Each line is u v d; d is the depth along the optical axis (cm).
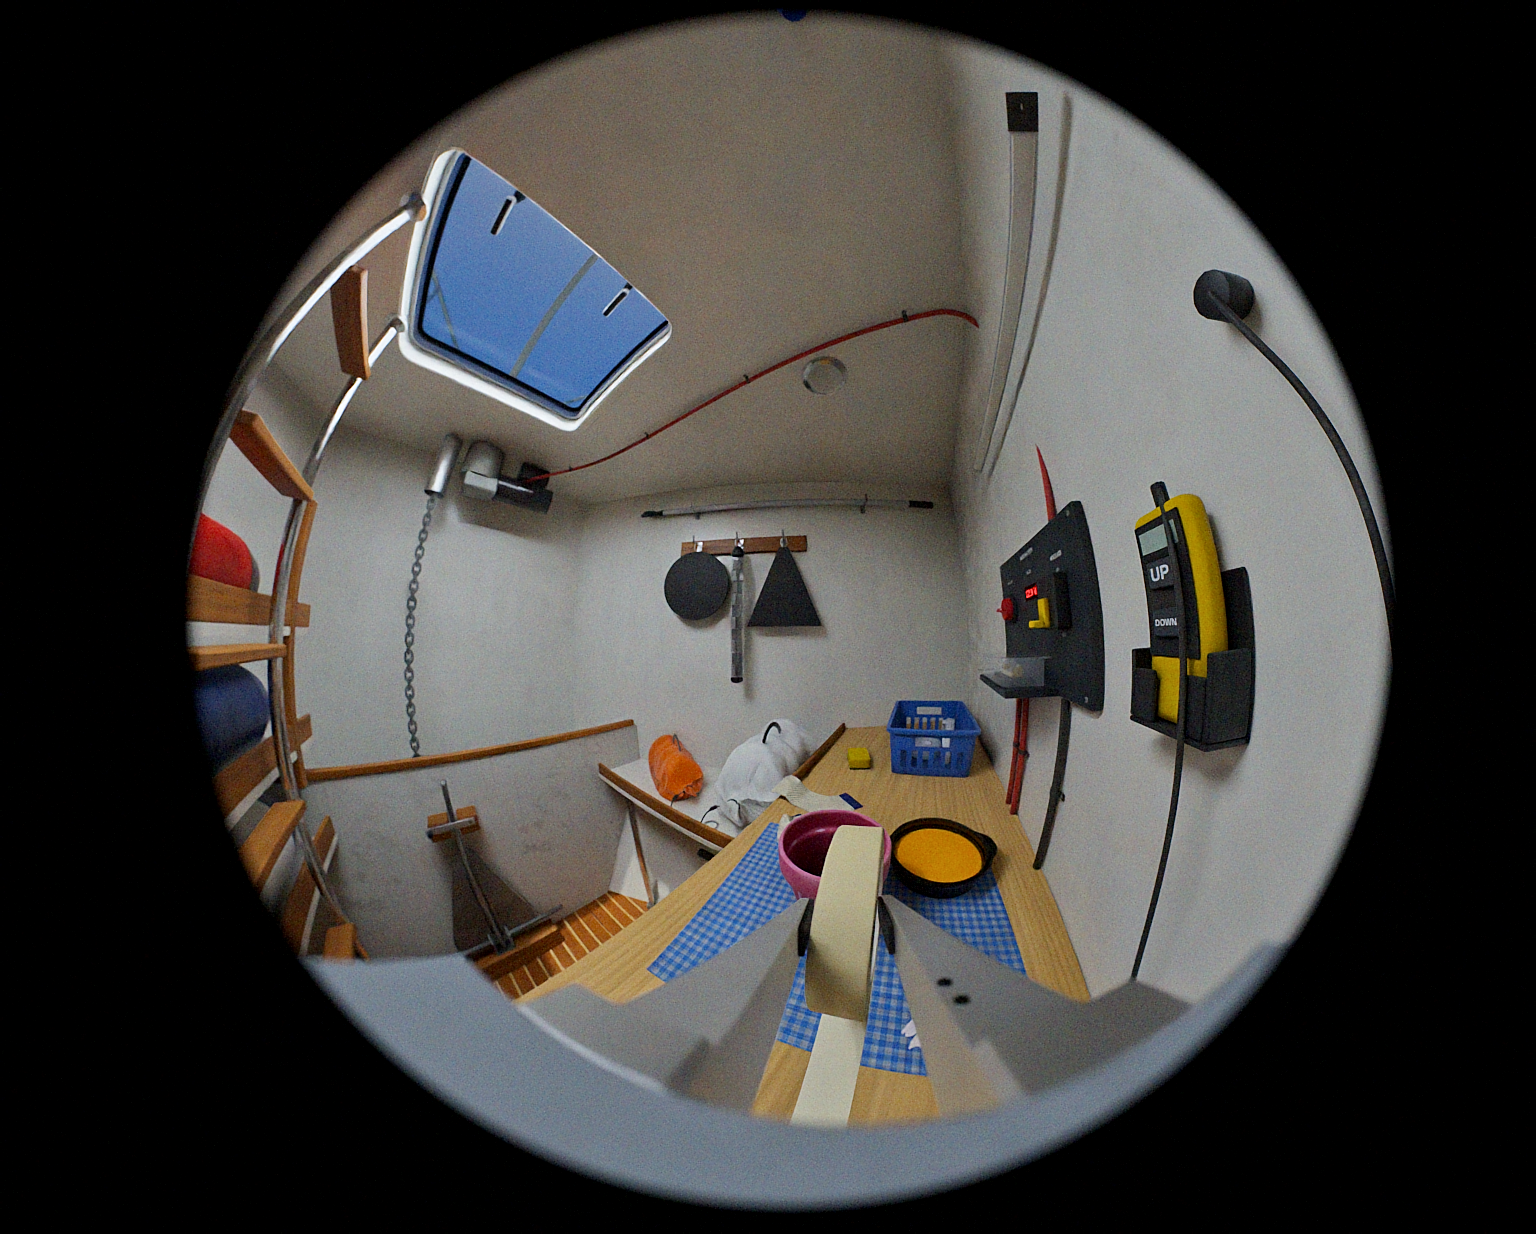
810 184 16.1
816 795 56.2
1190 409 5.7
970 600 98.4
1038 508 33.5
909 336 45.0
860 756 71.0
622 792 79.7
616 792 93.7
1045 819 25.1
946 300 34.0
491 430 56.7
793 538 113.9
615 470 98.2
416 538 52.9
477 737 69.5
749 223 22.6
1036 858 24.1
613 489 113.1
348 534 29.7
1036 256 11.1
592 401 63.7
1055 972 8.9
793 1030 9.8
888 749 81.3
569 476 95.7
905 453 92.7
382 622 42.2
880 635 110.1
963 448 72.6
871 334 46.0
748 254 28.4
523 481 77.4
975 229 16.4
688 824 63.4
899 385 60.9
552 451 77.1
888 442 87.3
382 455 35.7
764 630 112.6
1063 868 18.8
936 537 113.2
